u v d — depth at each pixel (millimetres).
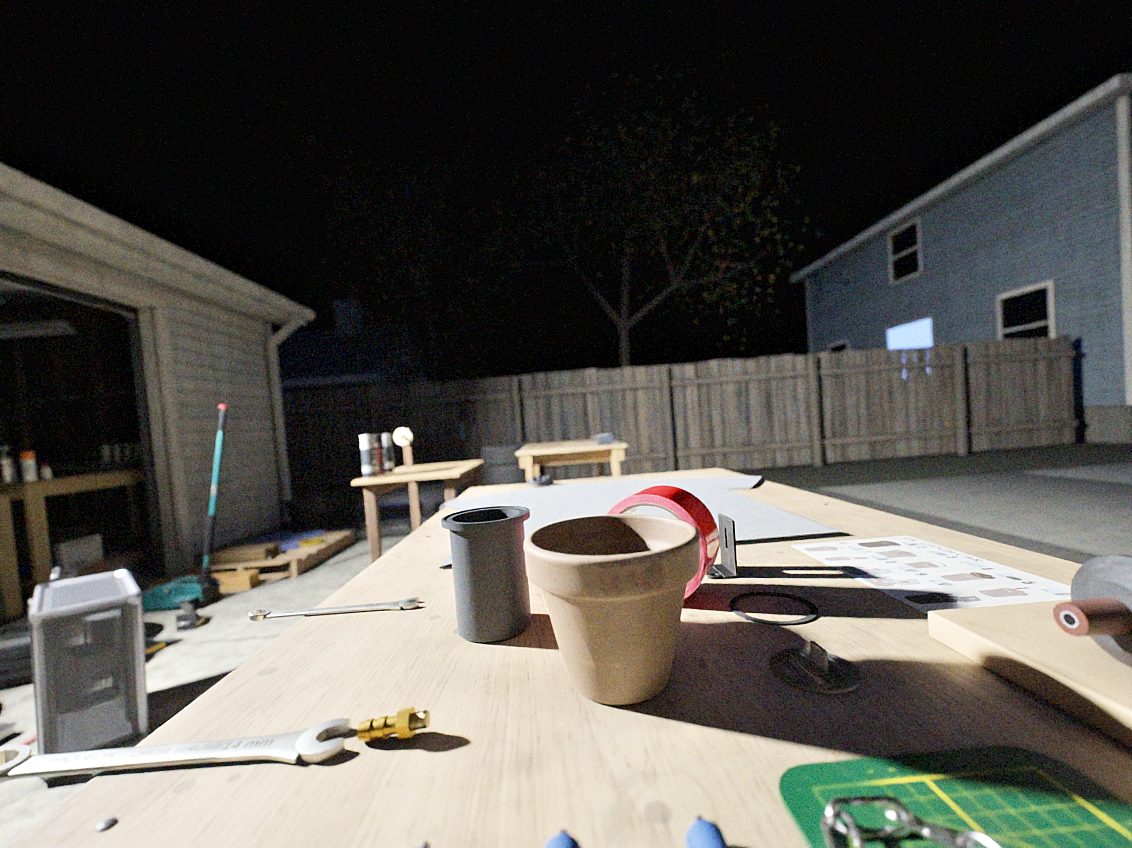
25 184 2431
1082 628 240
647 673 277
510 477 4644
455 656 361
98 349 5045
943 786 204
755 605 413
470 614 380
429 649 376
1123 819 182
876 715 257
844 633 351
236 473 4446
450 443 7553
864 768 217
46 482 3143
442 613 450
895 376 7713
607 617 264
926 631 345
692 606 421
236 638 2416
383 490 2392
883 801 188
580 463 7576
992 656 287
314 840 204
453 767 242
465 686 318
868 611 385
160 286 3725
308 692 325
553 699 295
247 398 4700
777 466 7709
